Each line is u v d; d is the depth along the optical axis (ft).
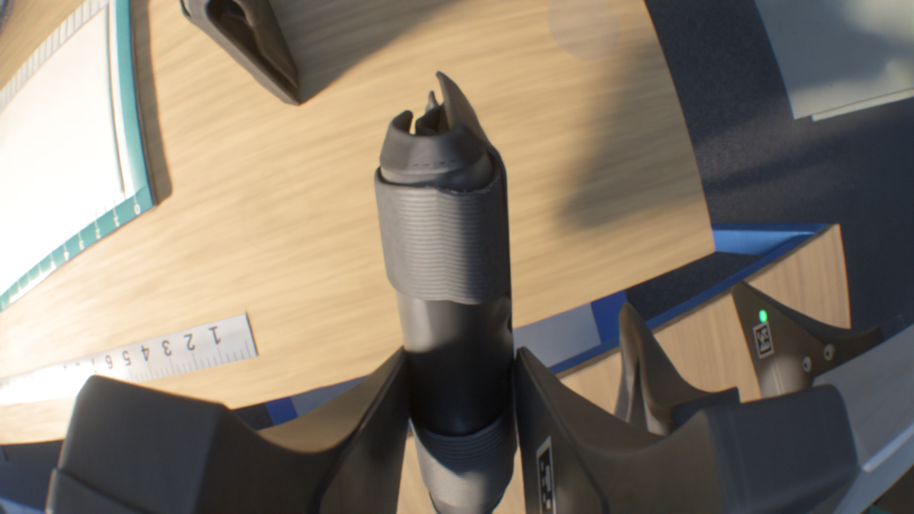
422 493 1.133
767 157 4.170
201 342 1.079
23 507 3.875
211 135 1.070
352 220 1.091
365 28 1.079
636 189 1.117
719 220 4.159
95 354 1.063
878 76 2.590
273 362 1.092
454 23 1.088
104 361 1.065
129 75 1.016
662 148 1.117
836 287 1.176
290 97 1.005
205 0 0.526
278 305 1.089
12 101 0.995
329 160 1.085
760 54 4.141
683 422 0.360
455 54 1.090
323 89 1.079
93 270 1.061
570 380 1.140
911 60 2.037
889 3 2.052
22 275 1.010
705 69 4.115
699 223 1.127
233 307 1.084
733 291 0.747
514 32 1.094
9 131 0.999
